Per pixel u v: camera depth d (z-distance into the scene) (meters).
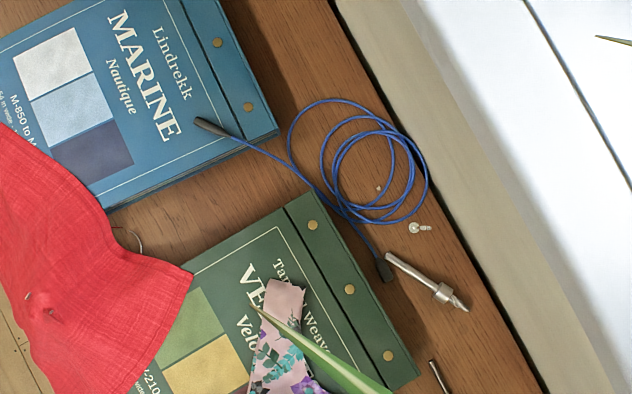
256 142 0.620
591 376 0.458
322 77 0.629
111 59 0.584
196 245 0.614
